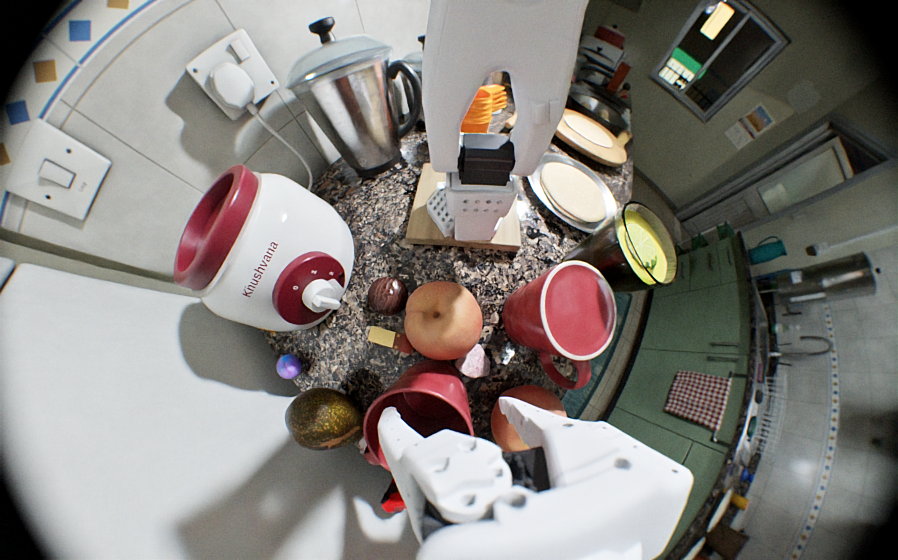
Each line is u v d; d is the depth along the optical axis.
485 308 0.205
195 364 0.081
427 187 0.222
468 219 0.134
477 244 0.209
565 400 0.950
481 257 0.219
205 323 0.123
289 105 0.125
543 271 0.216
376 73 0.102
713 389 0.292
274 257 0.096
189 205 0.081
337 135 0.153
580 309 0.109
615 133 0.335
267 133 0.128
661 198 1.450
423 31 0.149
